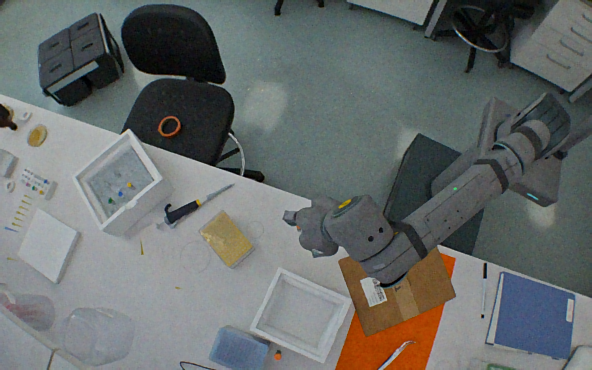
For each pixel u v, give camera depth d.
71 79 1.831
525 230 1.813
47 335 0.808
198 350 0.813
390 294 0.849
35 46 2.263
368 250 0.486
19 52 2.256
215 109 1.290
